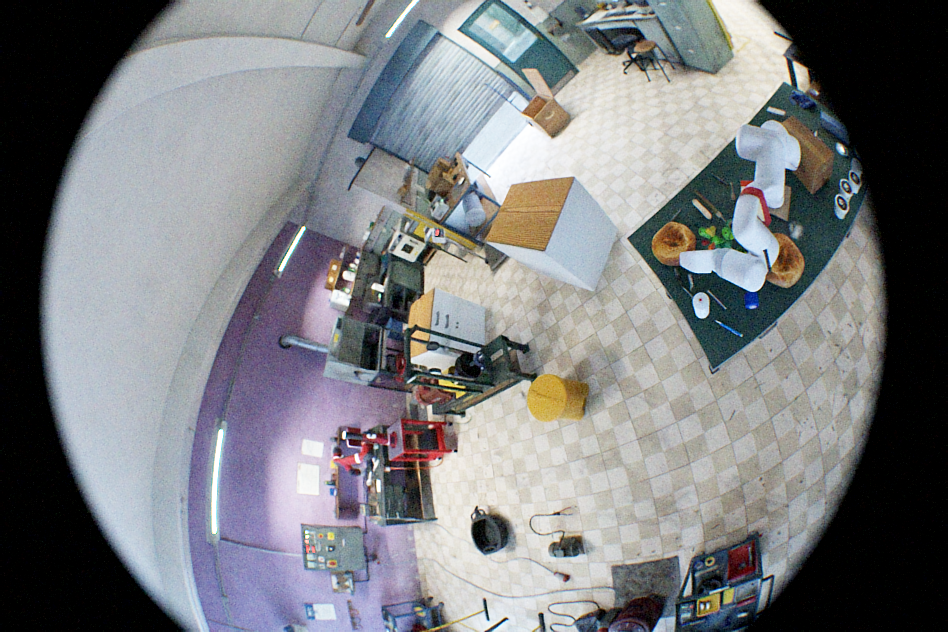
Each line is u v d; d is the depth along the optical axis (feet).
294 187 12.008
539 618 3.277
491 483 7.212
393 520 7.490
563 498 5.104
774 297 1.390
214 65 1.199
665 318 4.628
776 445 1.576
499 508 6.524
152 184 1.764
